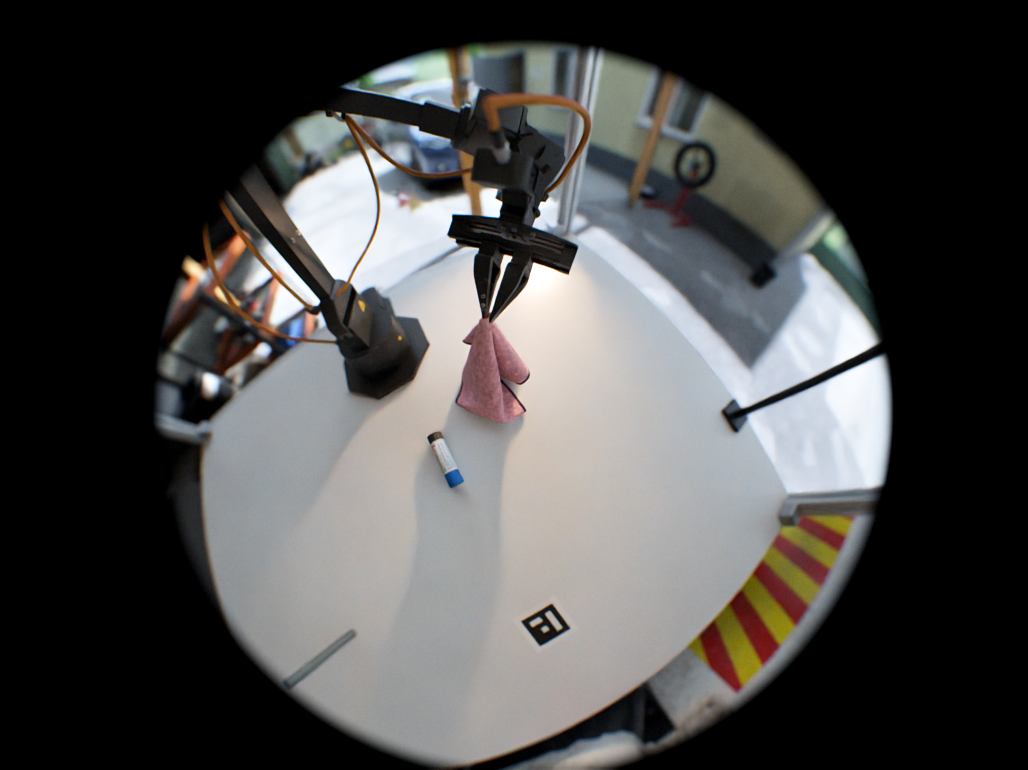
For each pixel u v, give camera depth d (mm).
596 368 416
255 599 229
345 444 359
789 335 1516
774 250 1513
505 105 64
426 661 235
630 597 278
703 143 1207
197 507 841
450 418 380
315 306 229
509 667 238
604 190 2337
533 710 205
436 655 240
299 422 371
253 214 104
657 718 332
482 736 179
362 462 349
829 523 300
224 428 357
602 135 2266
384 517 319
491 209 1986
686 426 378
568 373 411
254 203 97
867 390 1345
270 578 253
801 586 249
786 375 1326
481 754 161
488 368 292
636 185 1837
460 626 262
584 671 233
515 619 269
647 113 1557
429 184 2202
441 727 182
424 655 239
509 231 204
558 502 335
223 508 287
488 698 213
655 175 2170
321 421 373
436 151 1665
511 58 2258
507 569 299
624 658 238
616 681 222
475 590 285
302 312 1280
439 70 4839
